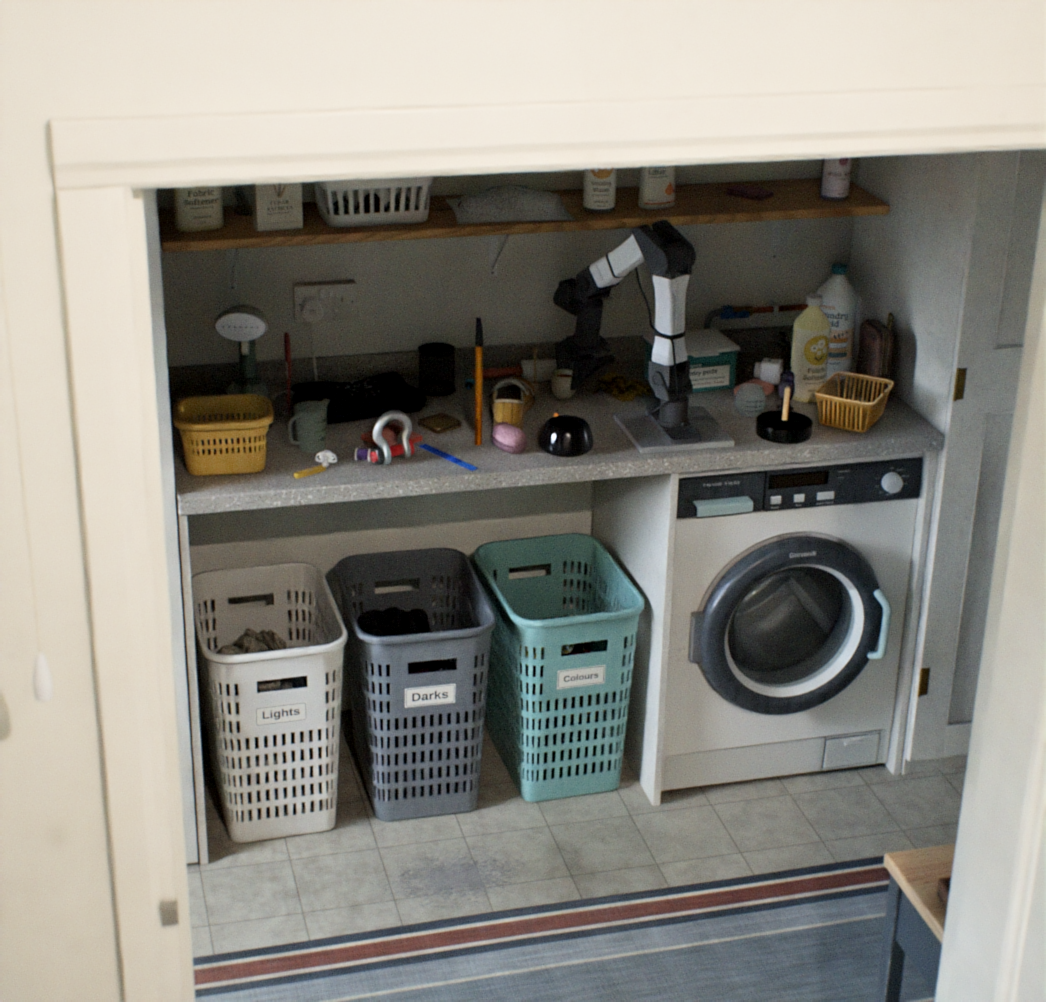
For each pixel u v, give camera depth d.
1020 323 4.148
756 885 4.163
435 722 4.266
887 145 1.896
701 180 4.482
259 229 4.028
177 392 4.348
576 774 4.515
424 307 4.434
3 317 1.750
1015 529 2.122
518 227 4.127
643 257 4.047
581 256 4.483
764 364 4.457
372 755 4.296
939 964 2.771
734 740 4.468
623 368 4.556
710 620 4.261
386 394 4.223
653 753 4.407
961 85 1.901
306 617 4.502
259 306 4.332
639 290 4.557
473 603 4.416
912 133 1.894
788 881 4.179
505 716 4.503
